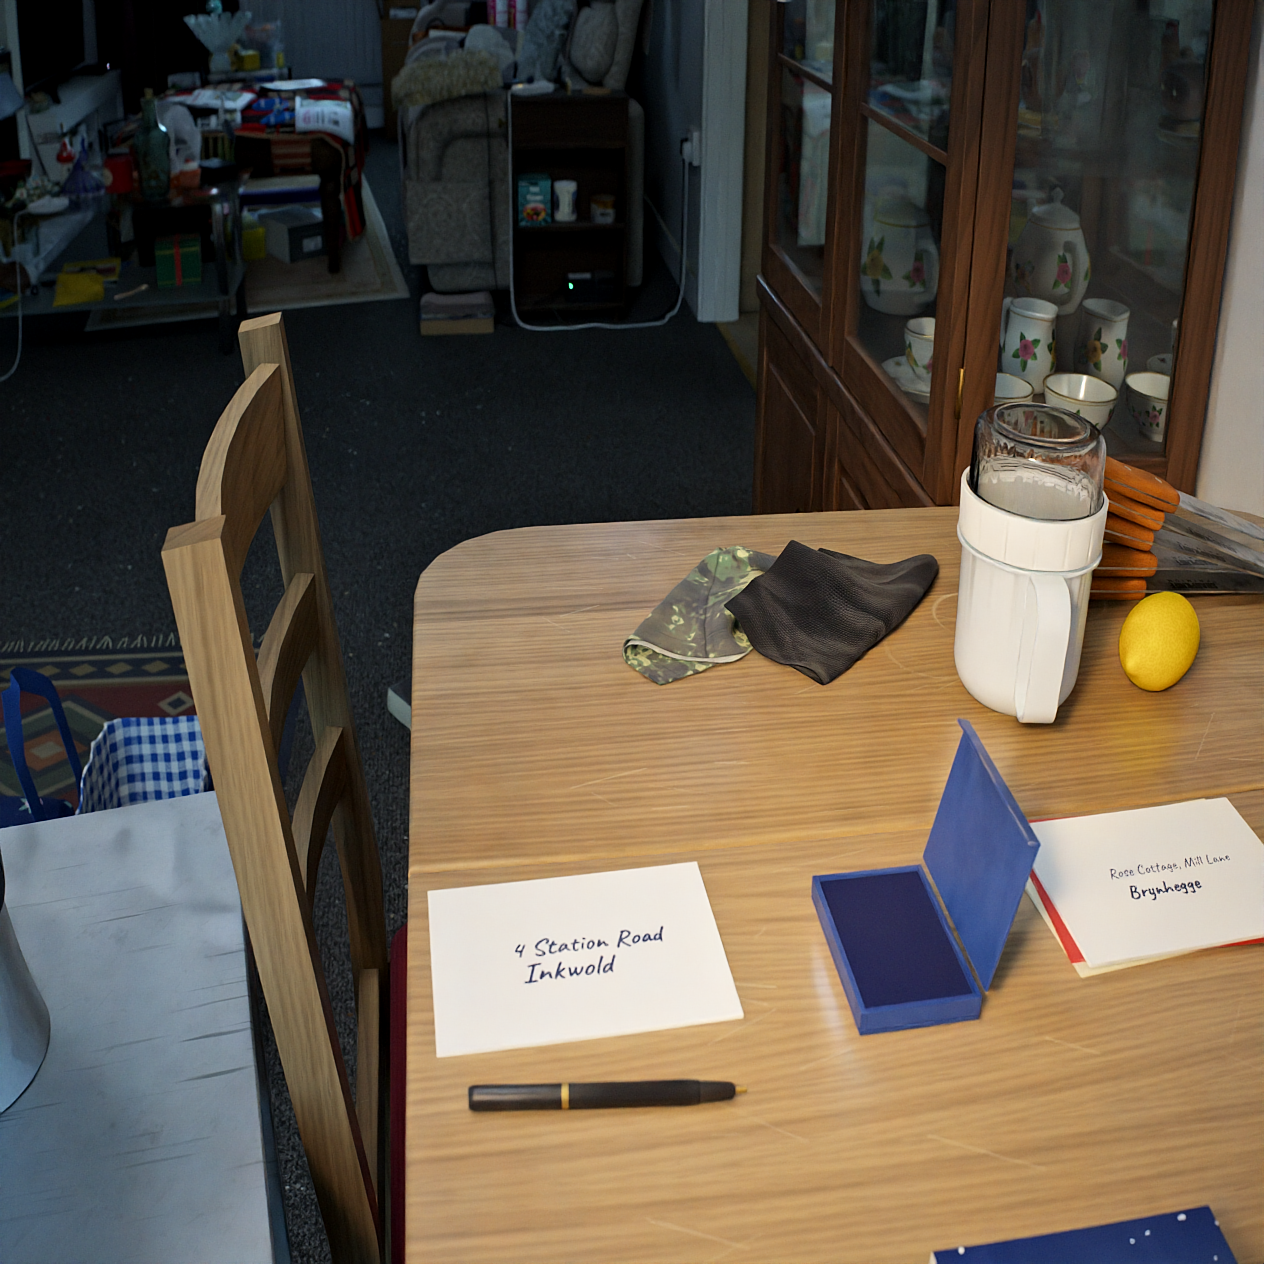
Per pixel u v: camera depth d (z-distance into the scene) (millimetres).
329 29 7362
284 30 7323
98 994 859
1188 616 920
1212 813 806
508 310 4603
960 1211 573
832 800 829
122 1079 799
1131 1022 668
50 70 6371
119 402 3846
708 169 4355
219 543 696
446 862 773
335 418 3733
